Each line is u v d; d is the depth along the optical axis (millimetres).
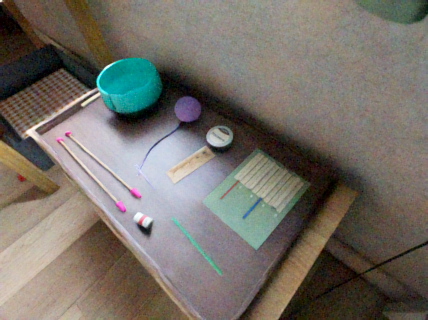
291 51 455
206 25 562
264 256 456
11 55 1745
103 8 851
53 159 624
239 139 612
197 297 426
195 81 755
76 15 796
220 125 642
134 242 462
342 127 490
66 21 1206
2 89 1367
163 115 677
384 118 418
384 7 162
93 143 638
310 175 543
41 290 871
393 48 342
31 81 1449
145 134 643
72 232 983
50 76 1464
